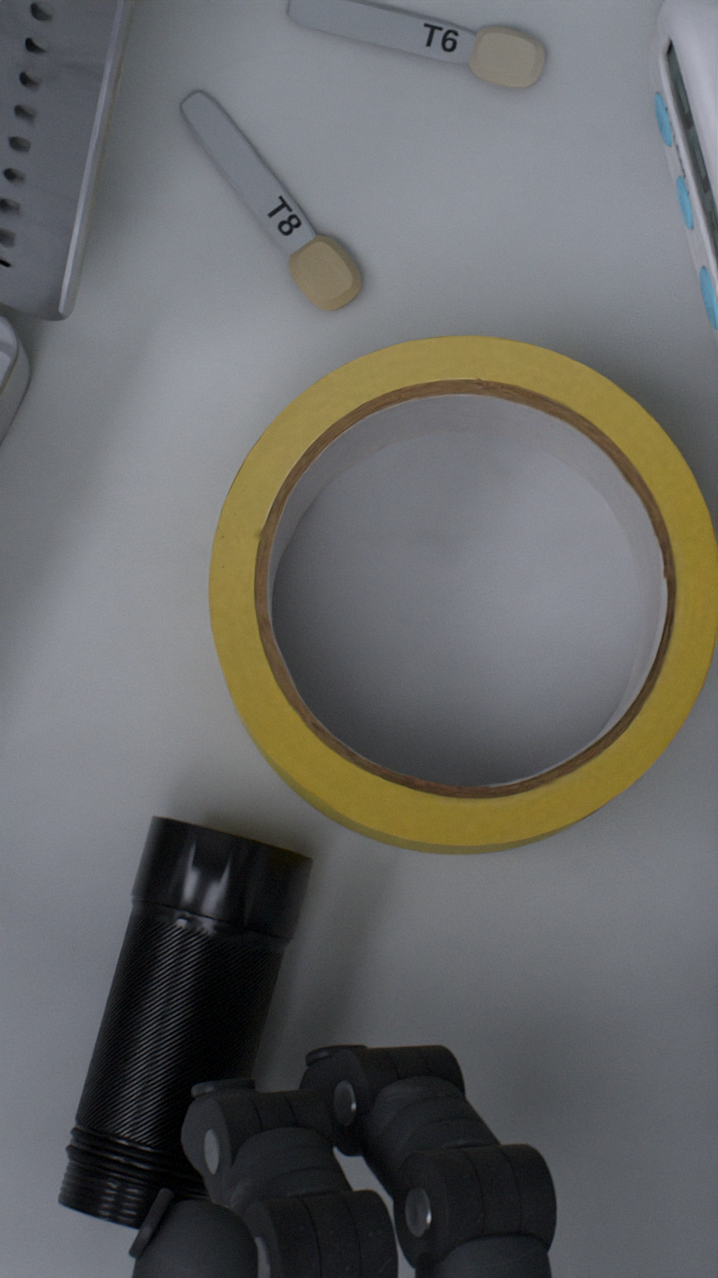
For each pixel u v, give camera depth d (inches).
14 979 30.18
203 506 31.08
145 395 31.26
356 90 31.89
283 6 32.03
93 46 26.74
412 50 31.86
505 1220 25.87
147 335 31.37
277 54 31.93
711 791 30.71
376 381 29.44
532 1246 25.86
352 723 30.73
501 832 28.71
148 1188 28.72
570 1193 29.96
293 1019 30.19
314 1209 25.49
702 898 30.51
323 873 30.46
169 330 31.39
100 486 31.09
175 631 30.85
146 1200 28.69
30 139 27.98
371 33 31.87
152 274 31.49
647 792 30.69
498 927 30.41
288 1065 30.11
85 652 30.78
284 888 29.36
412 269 31.57
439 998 30.27
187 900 29.12
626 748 28.88
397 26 31.89
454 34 31.86
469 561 31.06
